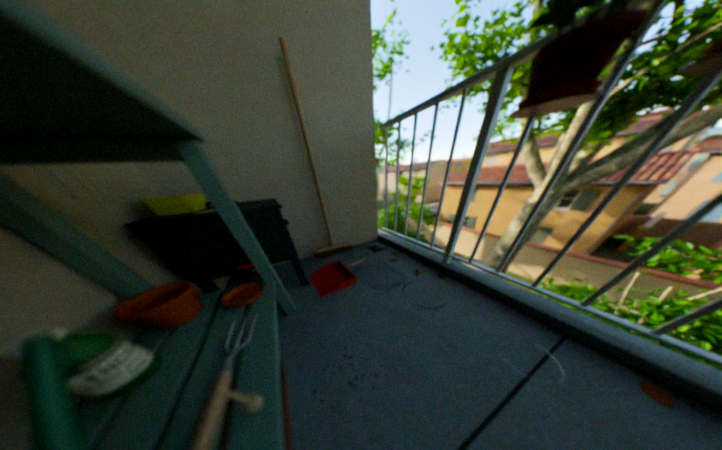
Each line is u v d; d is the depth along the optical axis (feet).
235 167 2.392
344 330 1.877
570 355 1.467
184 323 1.287
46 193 1.101
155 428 0.728
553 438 1.034
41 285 0.924
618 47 0.862
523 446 1.013
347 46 2.272
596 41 0.846
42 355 0.552
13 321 0.797
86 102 0.554
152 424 0.742
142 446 0.679
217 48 1.815
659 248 1.115
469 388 1.299
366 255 3.622
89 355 0.737
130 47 1.593
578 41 0.868
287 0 1.860
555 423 1.092
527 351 1.525
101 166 1.554
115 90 0.503
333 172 3.047
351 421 1.172
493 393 1.260
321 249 3.565
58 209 1.127
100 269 1.119
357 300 2.319
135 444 0.686
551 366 1.399
